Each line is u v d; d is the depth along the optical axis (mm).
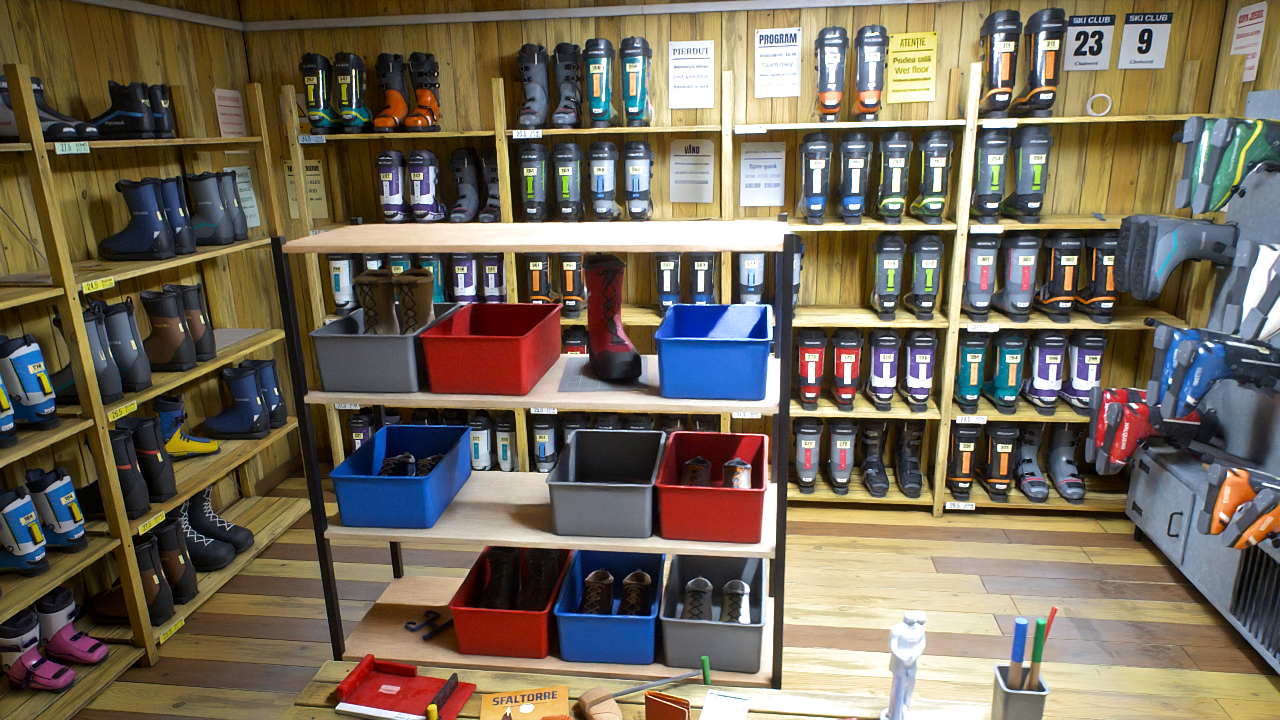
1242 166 2557
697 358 1874
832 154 3844
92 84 3122
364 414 4199
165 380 3027
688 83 3831
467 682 2072
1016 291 3538
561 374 2126
